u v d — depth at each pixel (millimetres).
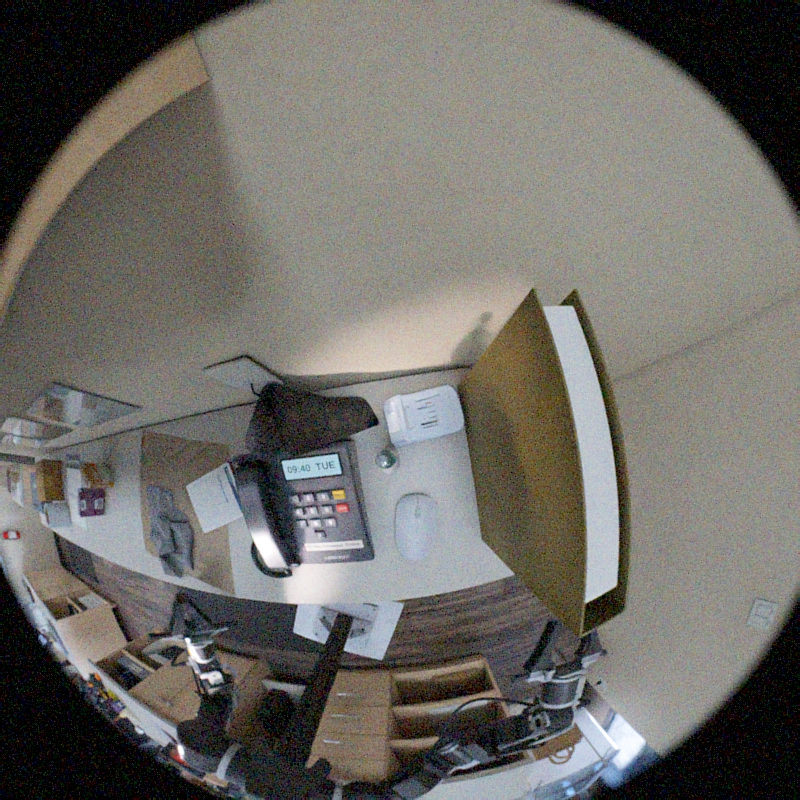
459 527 410
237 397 403
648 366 752
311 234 131
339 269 170
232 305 174
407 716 669
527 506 223
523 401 214
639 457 847
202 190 72
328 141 73
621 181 87
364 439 435
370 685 854
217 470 410
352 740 447
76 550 967
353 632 693
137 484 400
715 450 447
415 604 1166
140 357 186
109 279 83
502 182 107
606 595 146
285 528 363
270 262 144
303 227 123
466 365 463
